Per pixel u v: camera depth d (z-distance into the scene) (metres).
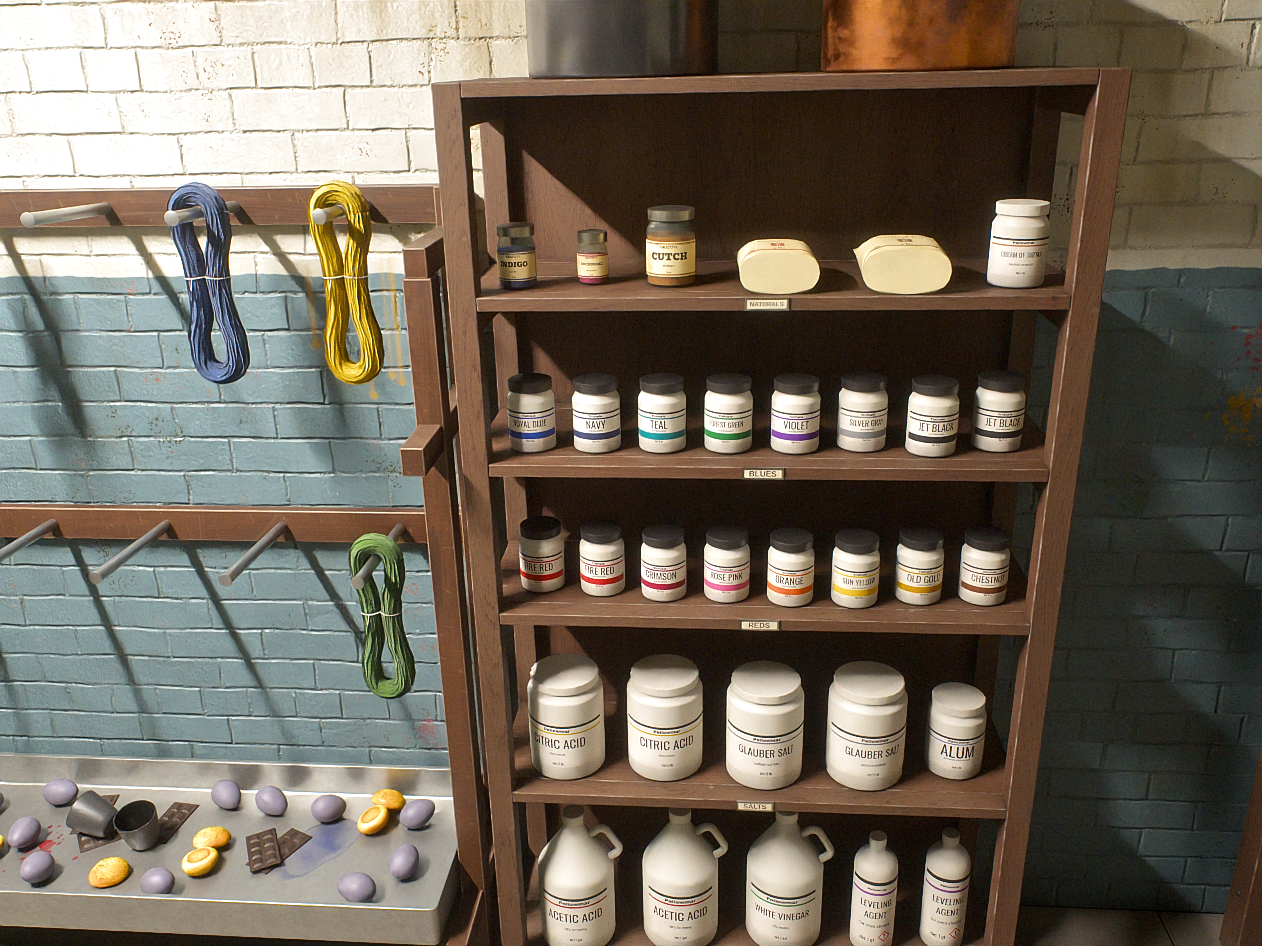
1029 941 2.383
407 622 2.349
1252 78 1.832
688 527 2.201
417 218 2.002
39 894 2.111
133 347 2.172
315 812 2.374
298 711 2.457
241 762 2.490
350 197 1.832
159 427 2.230
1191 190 1.903
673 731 2.024
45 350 2.190
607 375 1.857
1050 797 2.376
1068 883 2.454
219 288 1.909
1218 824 2.366
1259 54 1.818
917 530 1.908
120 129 2.018
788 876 2.143
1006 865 2.016
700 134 1.925
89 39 1.964
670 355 2.075
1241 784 2.325
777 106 1.898
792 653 2.286
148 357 2.177
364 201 1.845
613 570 1.944
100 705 2.496
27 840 2.325
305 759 2.503
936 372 2.045
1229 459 2.071
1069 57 1.843
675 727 2.022
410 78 1.943
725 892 2.376
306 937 2.095
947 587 1.968
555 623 1.909
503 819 2.072
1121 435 2.072
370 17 1.911
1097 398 2.050
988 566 1.866
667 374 1.854
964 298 1.648
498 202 1.965
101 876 2.220
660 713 2.011
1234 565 2.148
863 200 1.943
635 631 2.298
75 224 2.059
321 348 2.140
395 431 2.191
